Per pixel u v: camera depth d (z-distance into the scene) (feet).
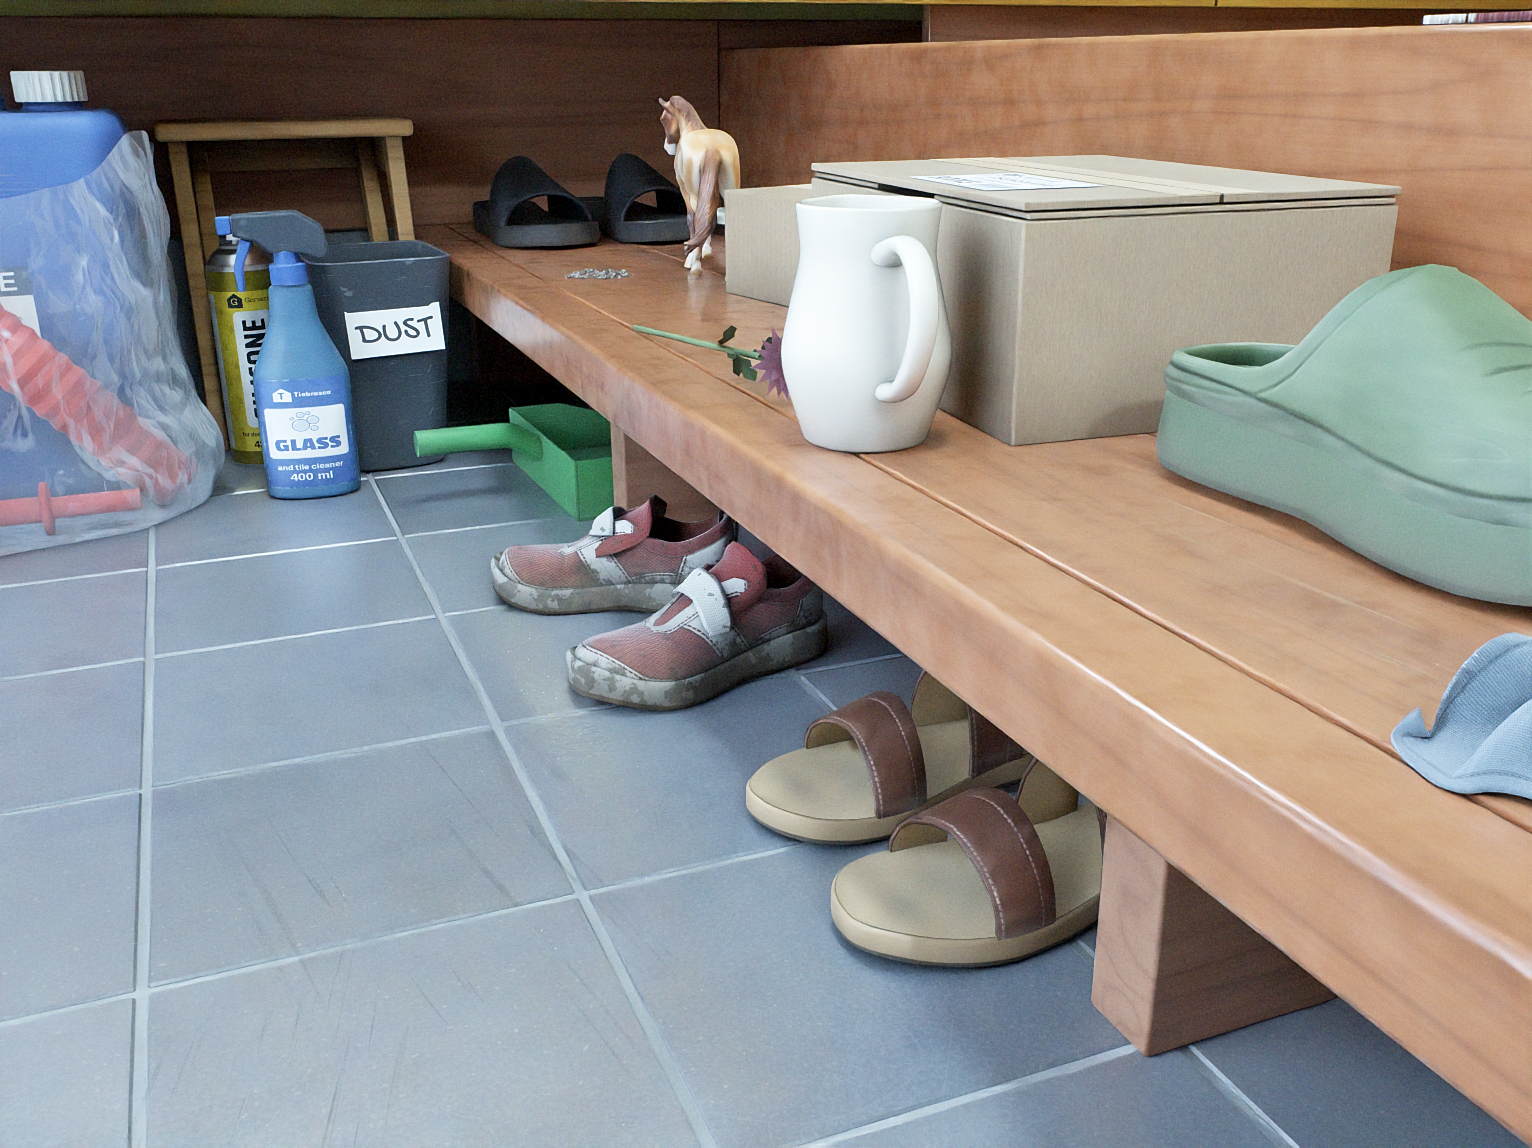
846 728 2.465
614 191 5.086
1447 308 1.708
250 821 2.477
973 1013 1.964
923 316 2.025
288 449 4.247
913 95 4.344
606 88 5.675
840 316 2.182
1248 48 2.979
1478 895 1.063
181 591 3.568
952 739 2.639
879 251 2.131
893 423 2.245
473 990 2.020
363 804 2.531
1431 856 1.115
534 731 2.806
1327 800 1.201
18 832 2.448
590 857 2.358
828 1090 1.819
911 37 6.127
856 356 2.184
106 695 2.981
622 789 2.578
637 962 2.081
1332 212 2.359
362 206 5.465
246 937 2.146
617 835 2.424
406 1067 1.866
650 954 2.100
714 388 2.745
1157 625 1.584
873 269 2.163
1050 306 2.249
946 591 1.721
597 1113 1.782
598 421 4.801
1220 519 1.939
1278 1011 1.943
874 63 4.552
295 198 5.364
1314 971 1.194
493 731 2.806
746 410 2.569
